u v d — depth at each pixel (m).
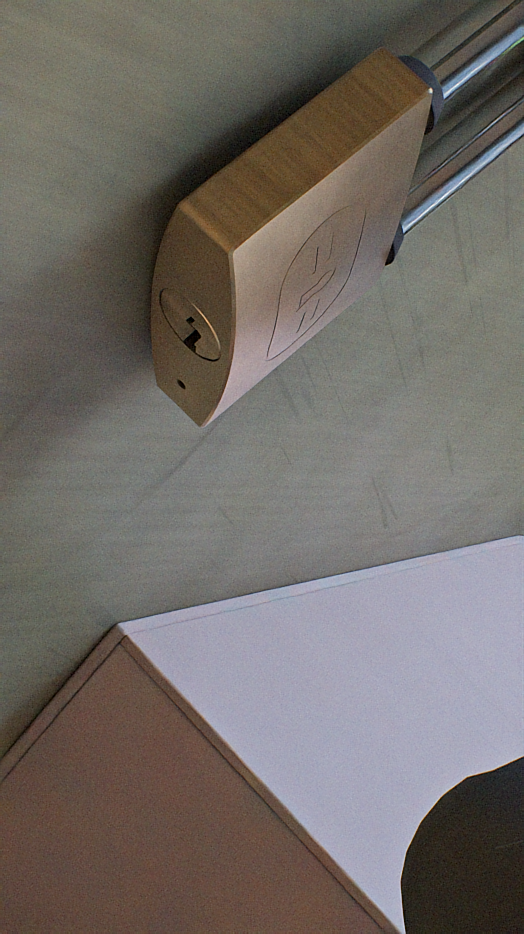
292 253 0.280
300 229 0.278
